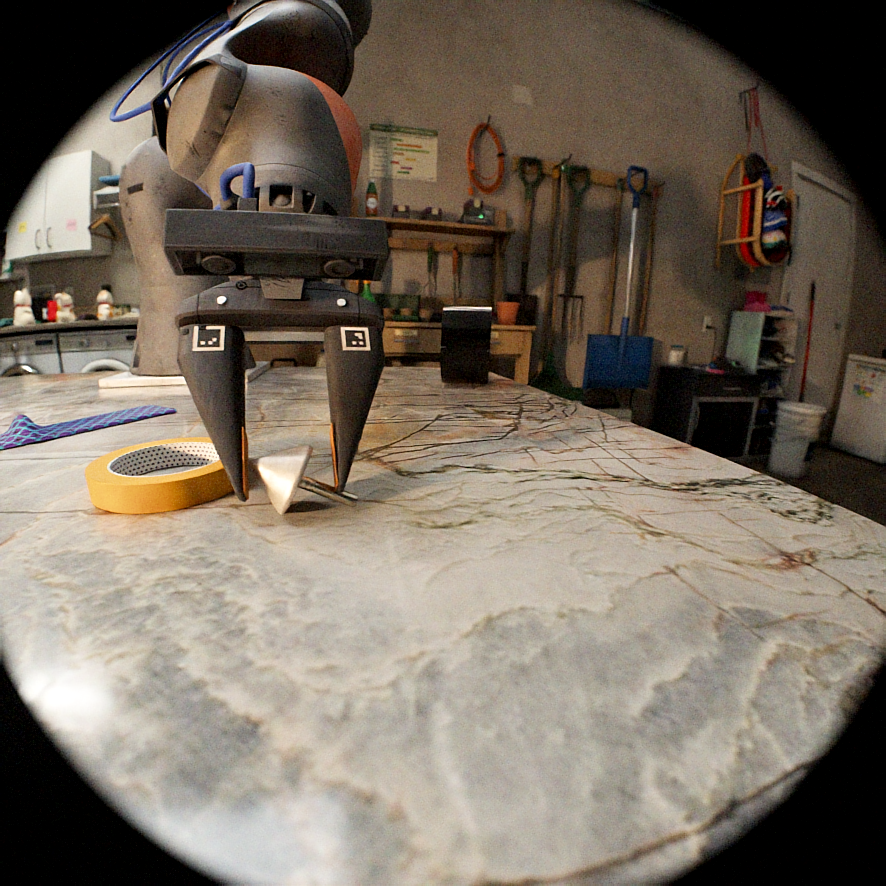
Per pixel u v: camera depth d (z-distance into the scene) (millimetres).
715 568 208
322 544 223
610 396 2872
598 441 440
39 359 2405
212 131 269
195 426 450
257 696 128
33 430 380
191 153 277
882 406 2983
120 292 2952
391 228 2191
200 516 248
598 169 2409
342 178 314
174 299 716
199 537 224
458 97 2119
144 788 93
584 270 2572
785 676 136
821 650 146
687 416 2655
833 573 199
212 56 255
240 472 236
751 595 185
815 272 3031
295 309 272
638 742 116
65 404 553
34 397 604
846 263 3098
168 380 713
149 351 721
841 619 163
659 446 428
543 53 2137
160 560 199
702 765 106
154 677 131
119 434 412
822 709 118
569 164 2362
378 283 2311
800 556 217
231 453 237
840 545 228
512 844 89
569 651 154
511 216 2375
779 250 2555
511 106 2193
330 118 307
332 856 85
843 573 198
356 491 293
